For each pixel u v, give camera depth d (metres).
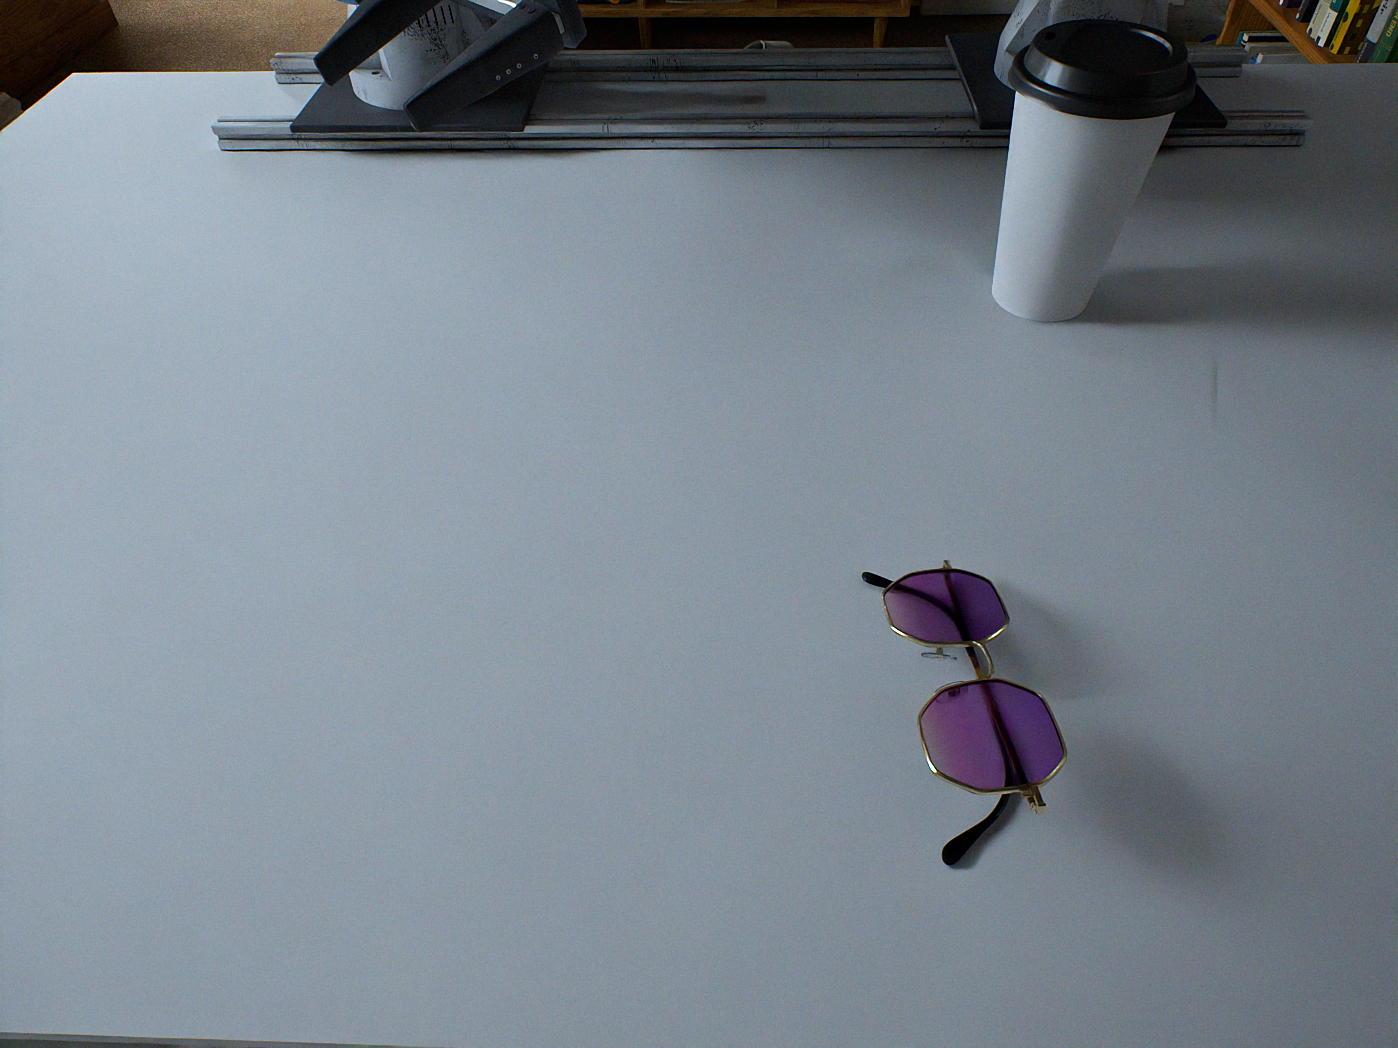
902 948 0.320
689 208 0.673
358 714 0.388
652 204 0.678
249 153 0.748
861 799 0.358
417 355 0.558
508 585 0.434
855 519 0.459
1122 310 0.575
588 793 0.362
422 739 0.379
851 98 0.796
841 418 0.511
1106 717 0.380
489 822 0.354
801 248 0.632
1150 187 0.680
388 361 0.555
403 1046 0.302
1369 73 0.810
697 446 0.497
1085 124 0.472
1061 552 0.441
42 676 0.404
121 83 0.851
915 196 0.678
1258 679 0.391
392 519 0.465
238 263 0.634
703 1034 0.303
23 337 0.579
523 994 0.312
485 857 0.345
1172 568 0.433
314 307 0.595
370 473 0.488
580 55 0.821
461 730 0.382
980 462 0.485
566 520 0.462
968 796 0.358
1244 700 0.384
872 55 0.807
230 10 3.067
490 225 0.662
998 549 0.443
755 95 0.805
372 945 0.324
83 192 0.708
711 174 0.707
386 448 0.501
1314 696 0.385
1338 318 0.565
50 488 0.485
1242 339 0.552
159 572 0.444
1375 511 0.455
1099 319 0.569
